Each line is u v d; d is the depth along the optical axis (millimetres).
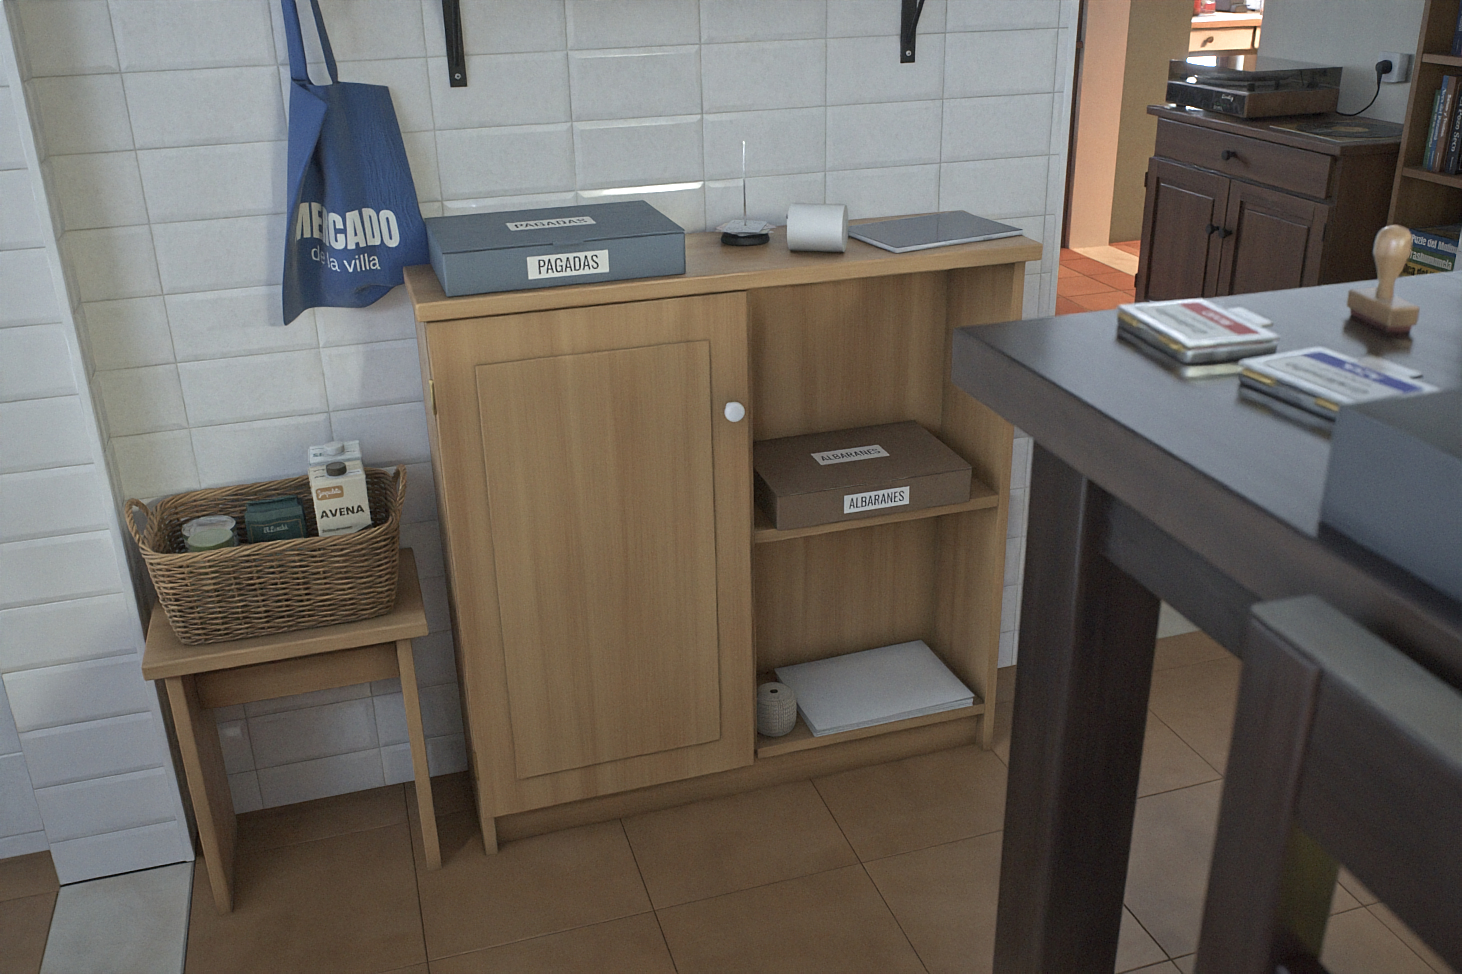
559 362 1798
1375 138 3627
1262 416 766
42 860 2099
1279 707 567
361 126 1804
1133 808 1018
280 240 1880
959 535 2300
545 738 2016
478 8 1844
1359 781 525
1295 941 604
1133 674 965
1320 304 980
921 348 2243
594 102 1942
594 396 1832
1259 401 789
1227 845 618
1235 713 600
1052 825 1000
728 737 2125
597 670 1999
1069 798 992
